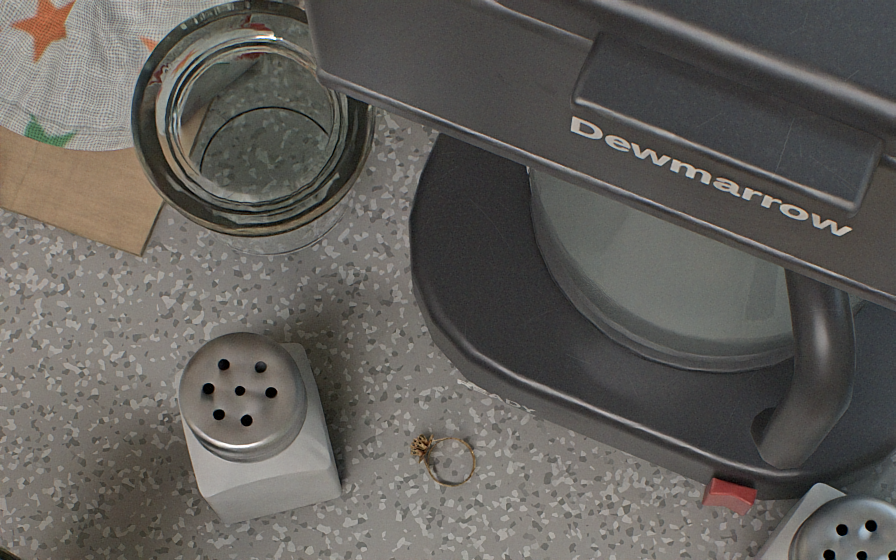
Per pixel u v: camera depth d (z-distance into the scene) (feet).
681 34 1.159
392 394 2.244
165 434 2.240
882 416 2.093
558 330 2.119
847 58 1.148
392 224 2.285
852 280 1.445
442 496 2.219
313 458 2.021
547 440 2.229
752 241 1.453
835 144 1.165
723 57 1.159
